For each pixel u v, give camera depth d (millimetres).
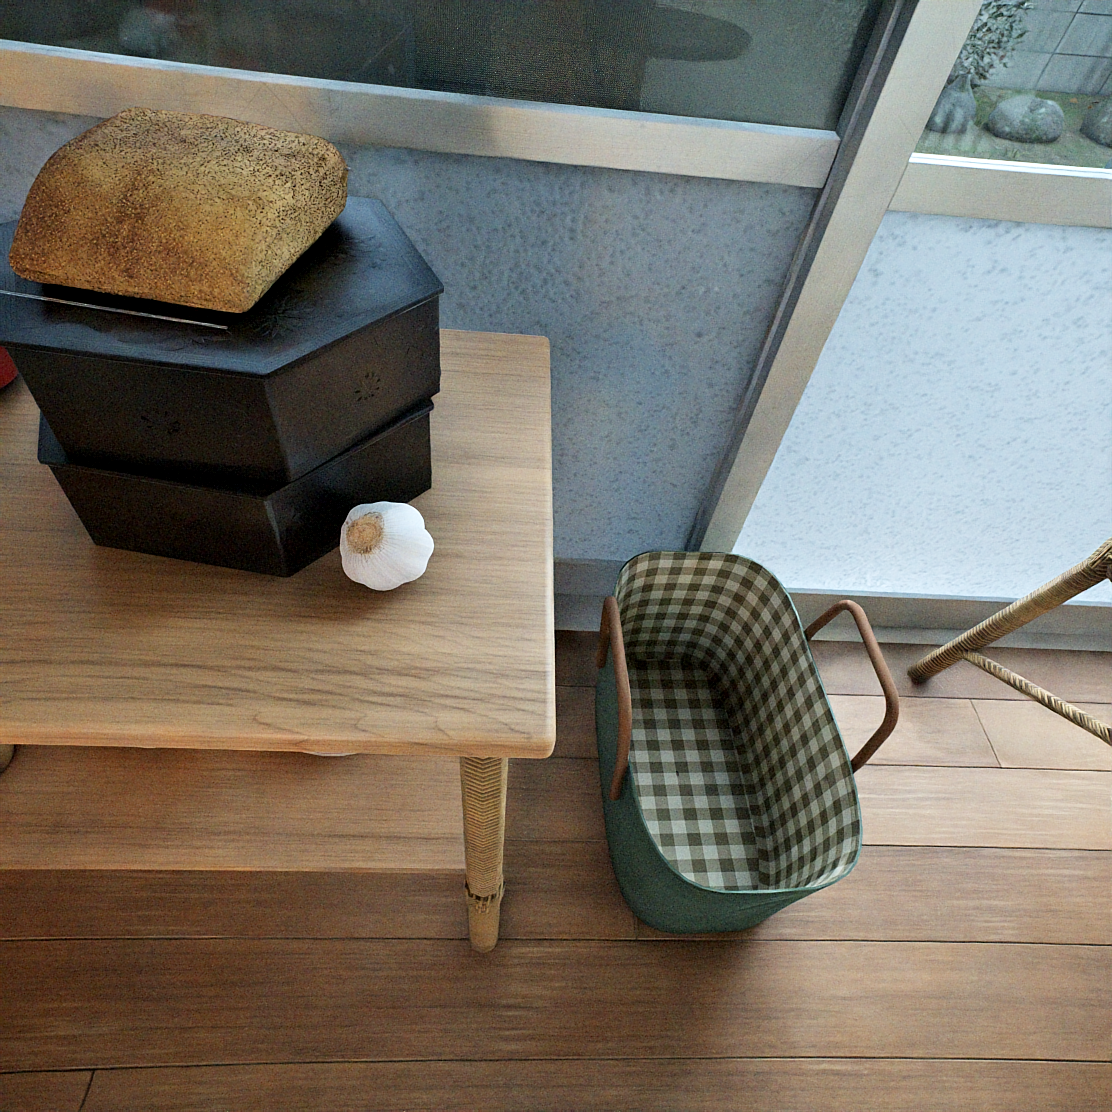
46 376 327
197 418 338
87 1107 640
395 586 401
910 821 889
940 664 978
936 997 760
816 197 642
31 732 341
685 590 921
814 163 612
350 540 390
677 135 593
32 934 721
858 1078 706
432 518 454
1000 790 929
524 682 380
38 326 320
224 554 403
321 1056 677
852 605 731
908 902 823
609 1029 712
